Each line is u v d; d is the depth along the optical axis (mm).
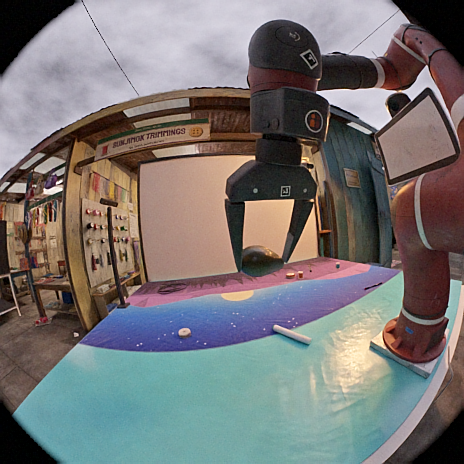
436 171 89
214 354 362
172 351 368
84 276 1422
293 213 259
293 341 376
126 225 2800
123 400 162
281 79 105
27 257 1035
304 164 200
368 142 1871
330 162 1690
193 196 1214
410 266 194
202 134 1527
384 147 256
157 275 1171
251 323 511
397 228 204
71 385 128
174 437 109
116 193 2427
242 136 1617
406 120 143
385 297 436
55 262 3112
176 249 1199
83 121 896
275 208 1351
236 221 217
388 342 209
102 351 303
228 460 73
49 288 1163
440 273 126
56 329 998
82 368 202
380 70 109
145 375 258
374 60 100
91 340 337
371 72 122
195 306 688
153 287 994
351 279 721
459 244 59
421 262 165
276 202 1352
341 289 637
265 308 611
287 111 111
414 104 97
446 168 68
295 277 949
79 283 1299
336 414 121
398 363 151
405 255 205
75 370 182
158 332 464
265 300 688
